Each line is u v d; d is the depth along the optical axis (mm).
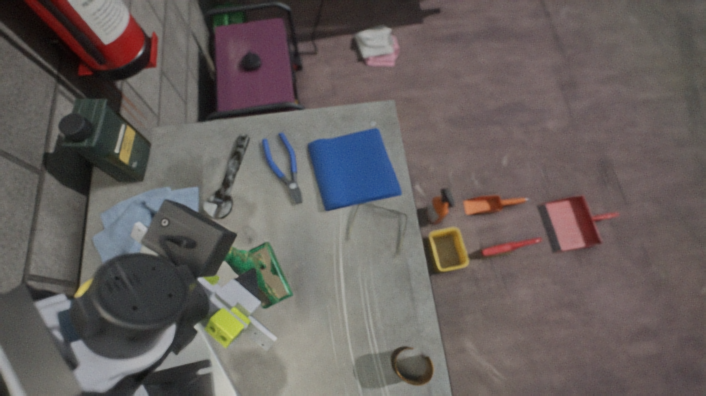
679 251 1626
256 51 1505
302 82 1933
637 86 1919
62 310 238
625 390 1442
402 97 1900
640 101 1888
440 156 1786
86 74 794
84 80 815
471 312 1545
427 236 1655
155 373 617
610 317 1534
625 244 1638
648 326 1521
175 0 1430
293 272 703
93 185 765
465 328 1523
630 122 1847
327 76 1945
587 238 1645
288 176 769
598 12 2087
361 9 2100
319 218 739
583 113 1865
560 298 1561
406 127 1840
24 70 650
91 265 708
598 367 1470
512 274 1596
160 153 789
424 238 1652
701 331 1514
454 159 1781
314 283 696
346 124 810
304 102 1892
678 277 1588
